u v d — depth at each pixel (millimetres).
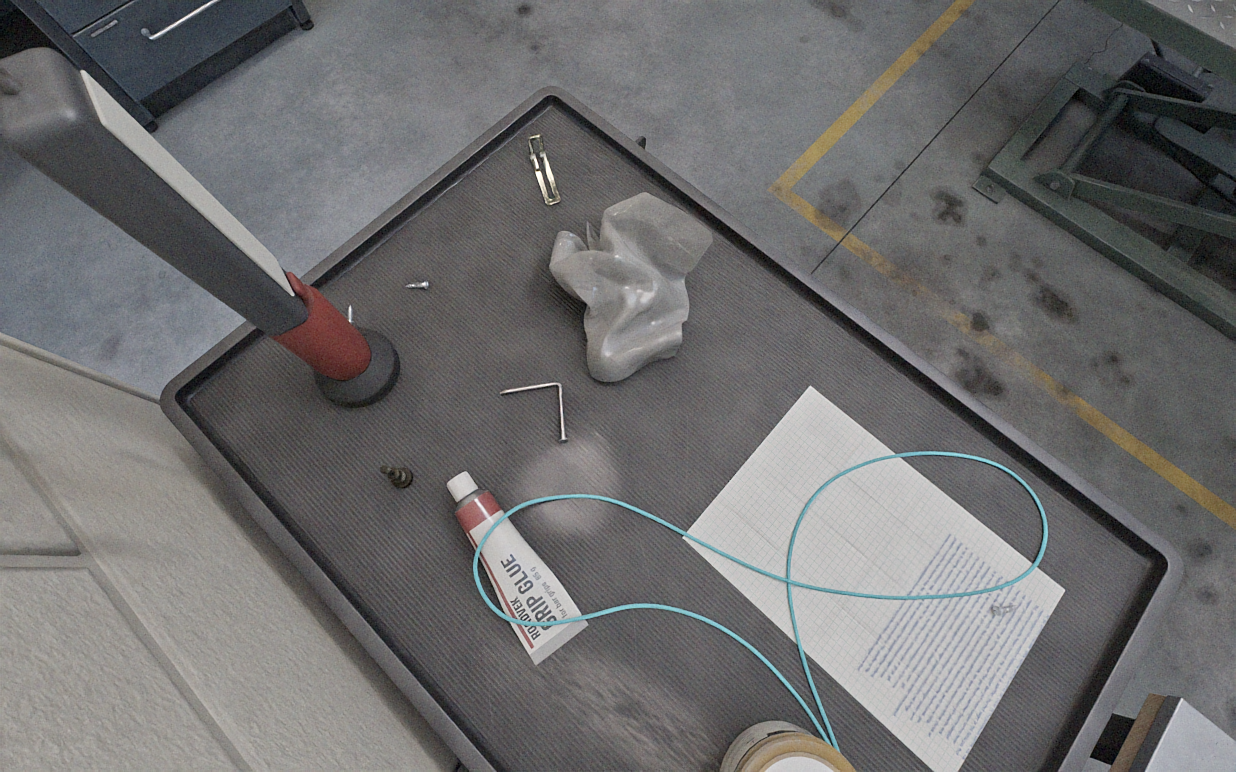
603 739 392
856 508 447
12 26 1908
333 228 1667
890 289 1633
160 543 359
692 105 1848
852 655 412
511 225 530
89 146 204
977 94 1886
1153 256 1639
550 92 568
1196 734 479
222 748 265
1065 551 440
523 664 407
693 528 440
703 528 440
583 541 436
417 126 1798
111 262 1615
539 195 542
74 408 410
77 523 312
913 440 467
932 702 403
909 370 484
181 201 245
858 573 431
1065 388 1540
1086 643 418
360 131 1787
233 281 293
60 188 1696
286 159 1746
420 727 439
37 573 261
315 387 473
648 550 434
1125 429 1504
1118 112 1769
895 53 1941
